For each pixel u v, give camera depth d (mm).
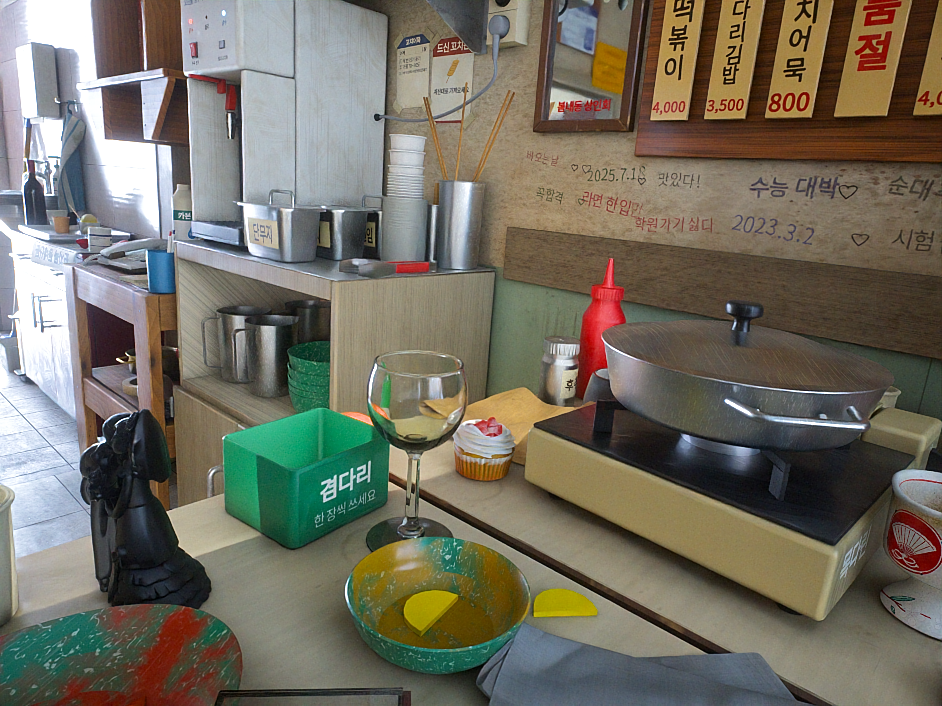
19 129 3348
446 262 1244
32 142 3222
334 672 377
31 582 438
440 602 435
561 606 446
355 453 528
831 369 496
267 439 569
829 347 566
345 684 369
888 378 508
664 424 517
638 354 526
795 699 381
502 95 1232
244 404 1339
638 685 374
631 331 595
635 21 1008
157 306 1441
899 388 851
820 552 426
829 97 848
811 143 870
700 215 1001
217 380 1481
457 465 651
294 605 434
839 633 445
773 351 509
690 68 945
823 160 870
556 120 1133
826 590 428
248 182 1239
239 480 522
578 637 422
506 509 586
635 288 1082
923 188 804
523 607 402
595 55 1076
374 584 436
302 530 496
